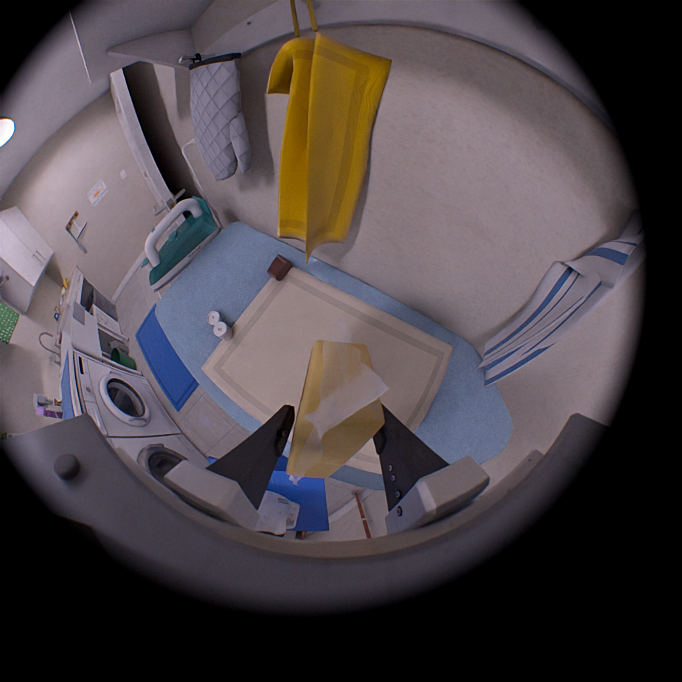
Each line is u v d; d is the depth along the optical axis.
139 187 1.376
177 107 0.255
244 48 0.081
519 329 0.097
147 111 0.309
